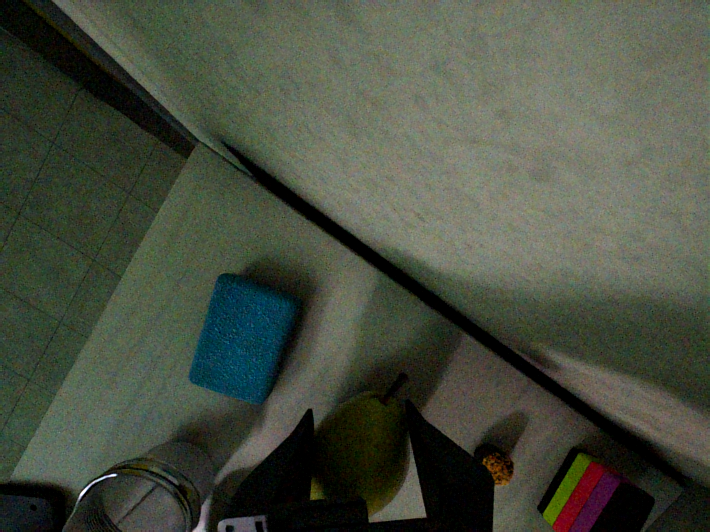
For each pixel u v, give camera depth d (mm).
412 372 232
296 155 123
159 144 990
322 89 64
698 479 235
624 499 196
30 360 1111
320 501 112
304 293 218
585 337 101
